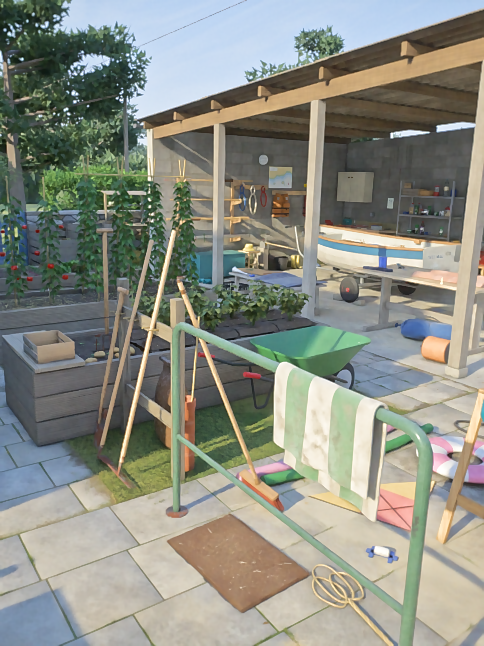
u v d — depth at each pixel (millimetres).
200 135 10332
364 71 5790
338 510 3084
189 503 3120
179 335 2789
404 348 6214
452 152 10279
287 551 2730
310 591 2465
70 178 13505
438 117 8966
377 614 2341
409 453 3765
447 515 2819
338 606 2365
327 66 6118
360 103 7985
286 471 3360
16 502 3092
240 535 2820
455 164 10256
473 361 5803
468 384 5118
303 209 12023
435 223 10749
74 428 3848
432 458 1591
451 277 5989
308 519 2995
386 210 11690
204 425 4127
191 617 2302
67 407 3788
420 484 1608
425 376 5308
